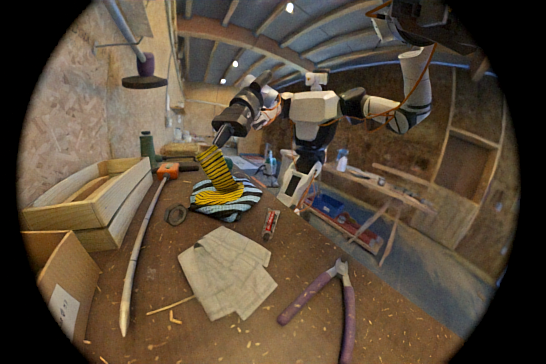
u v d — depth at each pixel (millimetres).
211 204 288
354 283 151
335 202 1747
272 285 144
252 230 249
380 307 106
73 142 125
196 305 105
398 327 71
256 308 117
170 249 166
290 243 229
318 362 60
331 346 74
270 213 290
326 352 69
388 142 1843
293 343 81
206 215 268
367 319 96
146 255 140
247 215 295
